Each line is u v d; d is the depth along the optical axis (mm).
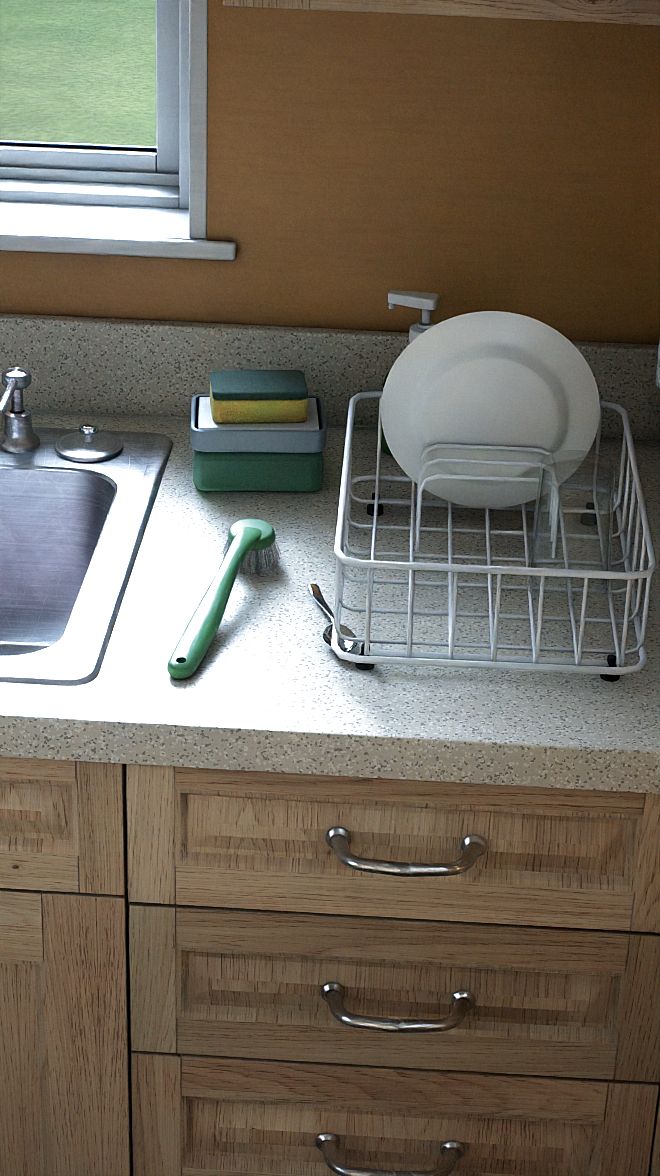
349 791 1793
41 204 2311
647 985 1860
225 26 2125
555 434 1996
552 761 1729
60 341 2258
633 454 1960
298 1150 1967
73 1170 1989
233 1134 1960
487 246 2207
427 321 2161
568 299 2226
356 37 2122
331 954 1866
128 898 1853
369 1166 1975
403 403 2000
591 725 1753
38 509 2181
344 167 2180
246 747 1740
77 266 2242
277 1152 1973
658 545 2052
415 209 2194
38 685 1784
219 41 2132
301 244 2218
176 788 1802
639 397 2247
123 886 1848
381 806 1807
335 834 1807
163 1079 1936
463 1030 1895
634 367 2233
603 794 1780
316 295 2241
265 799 1810
